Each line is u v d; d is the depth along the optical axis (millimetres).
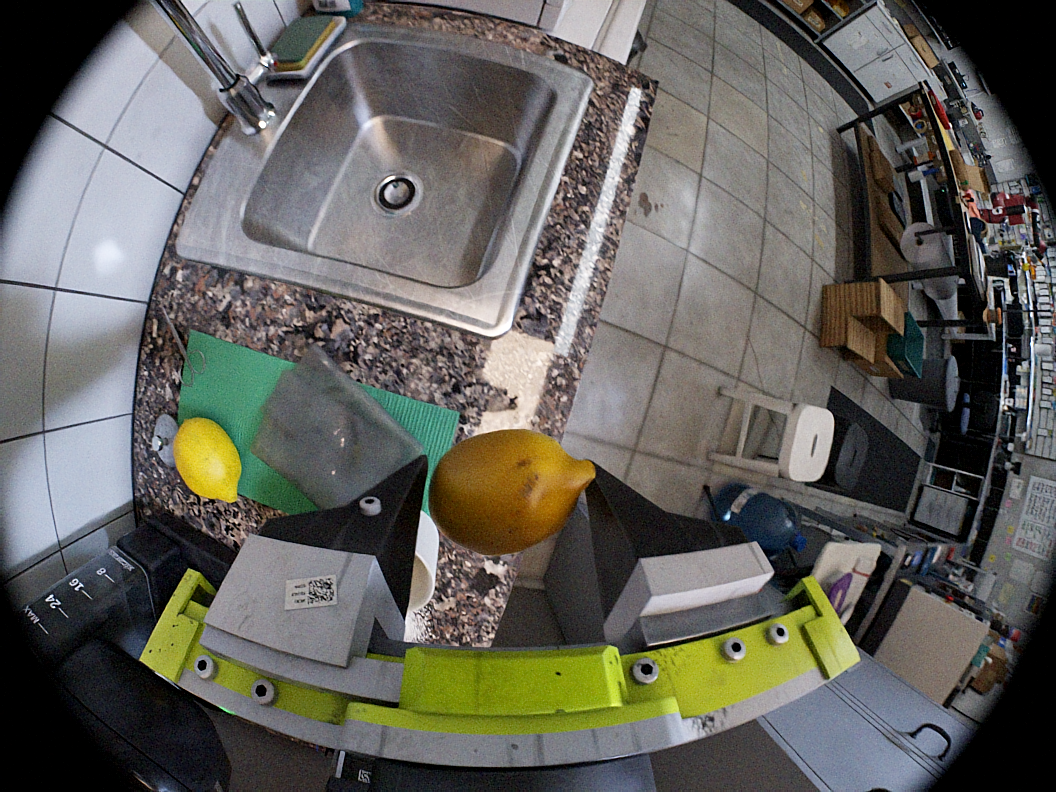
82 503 174
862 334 1345
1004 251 895
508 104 390
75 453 166
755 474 1519
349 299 318
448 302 336
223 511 310
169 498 290
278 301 303
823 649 53
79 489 170
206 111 210
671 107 1235
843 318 1368
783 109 1365
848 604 845
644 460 1378
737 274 1379
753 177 1354
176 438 235
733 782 265
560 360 366
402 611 87
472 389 352
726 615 68
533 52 315
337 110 348
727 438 1454
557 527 112
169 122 167
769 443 1517
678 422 1390
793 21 1337
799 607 71
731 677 54
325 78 283
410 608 265
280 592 56
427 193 473
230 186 267
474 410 355
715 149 1299
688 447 1414
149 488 281
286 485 320
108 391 217
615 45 371
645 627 67
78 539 159
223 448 264
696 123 1267
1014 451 1179
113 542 223
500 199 495
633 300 1296
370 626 61
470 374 350
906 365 1285
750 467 1184
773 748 254
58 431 140
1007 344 1283
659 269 1304
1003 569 951
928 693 378
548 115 336
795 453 1000
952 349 2179
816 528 1341
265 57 195
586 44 360
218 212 269
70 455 158
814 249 1477
